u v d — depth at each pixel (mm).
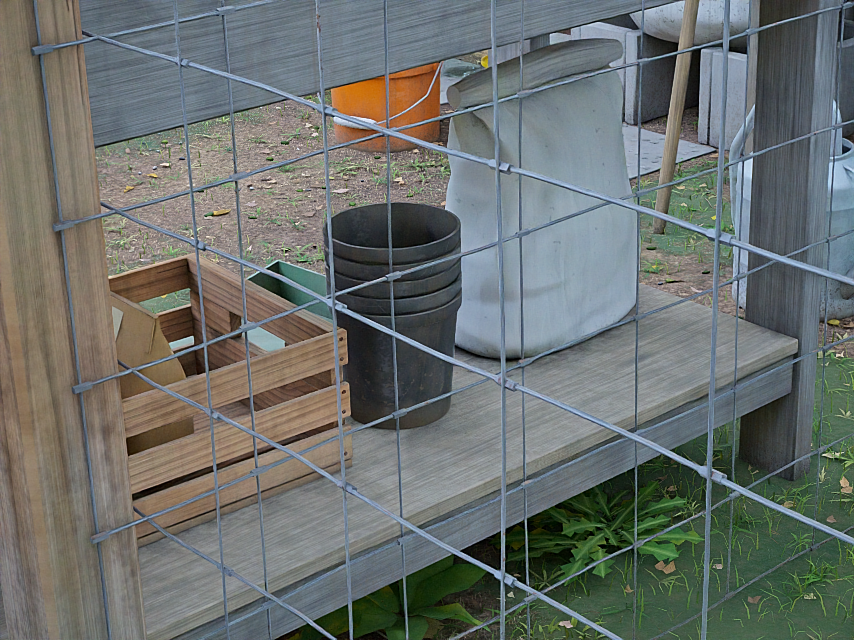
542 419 1941
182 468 1709
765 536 2080
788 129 2047
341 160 3471
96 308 1283
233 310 1933
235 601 1629
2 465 1321
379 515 1754
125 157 3528
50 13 1190
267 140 3608
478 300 2060
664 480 2214
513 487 1858
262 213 3194
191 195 1174
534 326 2058
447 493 1792
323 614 1722
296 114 3776
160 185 3359
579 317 2101
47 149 1218
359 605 1916
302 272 2223
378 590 1938
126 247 3051
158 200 1281
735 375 1834
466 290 2065
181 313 2010
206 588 1636
